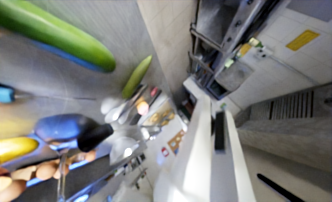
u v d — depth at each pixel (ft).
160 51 4.107
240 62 4.718
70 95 0.542
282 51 3.111
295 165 3.151
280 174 3.307
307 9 2.180
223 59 3.715
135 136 2.454
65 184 2.768
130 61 0.674
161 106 2.029
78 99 0.566
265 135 3.198
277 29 2.889
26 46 0.304
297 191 2.621
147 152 9.251
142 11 2.457
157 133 4.330
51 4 0.281
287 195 2.584
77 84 0.526
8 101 0.341
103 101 0.774
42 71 0.380
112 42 0.497
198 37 4.152
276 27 2.880
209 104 0.174
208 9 3.359
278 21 2.759
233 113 7.379
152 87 1.185
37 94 0.423
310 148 2.055
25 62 0.328
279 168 3.488
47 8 0.281
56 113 0.557
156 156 8.839
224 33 3.406
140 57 0.709
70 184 2.870
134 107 1.245
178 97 12.904
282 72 3.479
